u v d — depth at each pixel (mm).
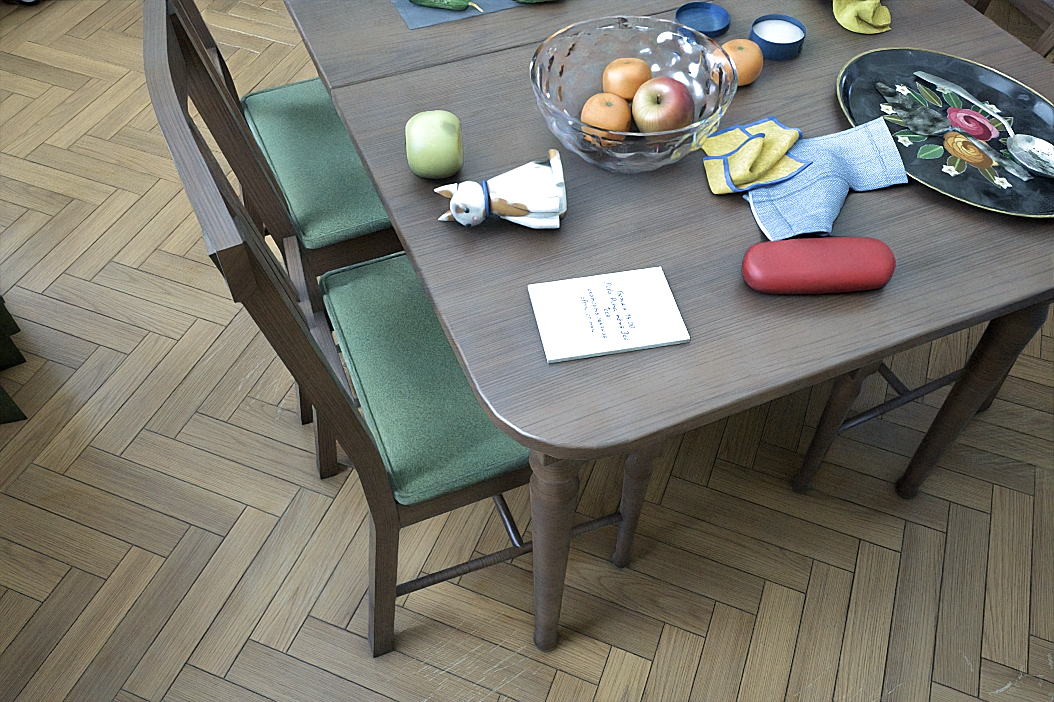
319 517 1618
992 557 1584
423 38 1260
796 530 1611
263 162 1279
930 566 1571
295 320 826
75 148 2274
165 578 1542
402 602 1517
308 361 875
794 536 1604
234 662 1451
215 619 1496
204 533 1596
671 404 860
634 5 1320
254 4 2719
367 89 1181
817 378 897
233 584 1535
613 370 886
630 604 1519
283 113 1589
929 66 1219
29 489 1650
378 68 1212
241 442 1719
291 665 1449
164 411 1763
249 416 1757
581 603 1519
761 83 1198
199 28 1475
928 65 1219
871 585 1547
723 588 1539
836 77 1208
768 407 1784
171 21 957
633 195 1053
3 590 1528
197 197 750
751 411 1777
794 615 1511
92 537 1590
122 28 2623
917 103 1162
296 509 1628
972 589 1545
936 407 1789
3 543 1582
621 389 871
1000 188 1061
